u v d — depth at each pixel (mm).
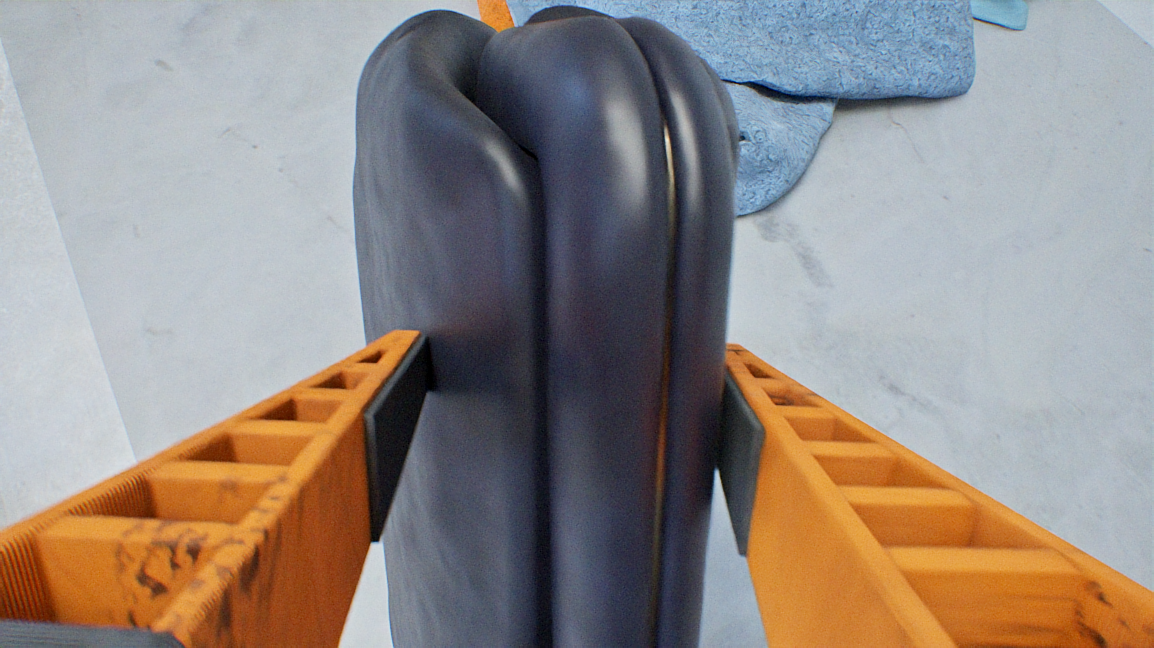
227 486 63
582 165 77
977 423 376
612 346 79
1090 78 515
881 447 75
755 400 87
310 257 383
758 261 410
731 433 92
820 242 421
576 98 78
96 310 357
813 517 64
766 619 77
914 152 462
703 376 82
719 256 79
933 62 461
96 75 426
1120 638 51
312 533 65
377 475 83
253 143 414
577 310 81
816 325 394
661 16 428
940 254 426
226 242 382
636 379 80
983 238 435
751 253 412
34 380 339
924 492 65
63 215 380
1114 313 419
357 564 80
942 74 465
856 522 59
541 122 85
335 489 71
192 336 356
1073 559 55
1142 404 392
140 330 354
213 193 396
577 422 86
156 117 416
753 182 416
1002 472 365
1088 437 379
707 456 86
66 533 53
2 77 420
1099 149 482
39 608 54
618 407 81
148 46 441
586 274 79
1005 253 431
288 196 399
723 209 78
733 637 316
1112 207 458
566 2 466
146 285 366
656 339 79
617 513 85
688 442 84
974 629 55
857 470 74
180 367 348
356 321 368
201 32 450
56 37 437
